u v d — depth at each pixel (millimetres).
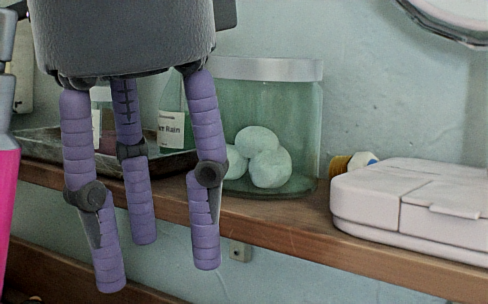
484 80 406
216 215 285
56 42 248
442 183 347
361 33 458
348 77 466
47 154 492
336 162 433
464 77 414
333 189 343
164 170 460
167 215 406
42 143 494
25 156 514
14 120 740
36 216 720
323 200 410
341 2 468
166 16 243
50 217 703
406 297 444
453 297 292
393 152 446
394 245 316
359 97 461
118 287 279
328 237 333
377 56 451
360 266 322
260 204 394
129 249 623
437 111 426
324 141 481
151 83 596
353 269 324
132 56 241
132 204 320
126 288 606
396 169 383
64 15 242
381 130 451
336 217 347
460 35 375
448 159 422
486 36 404
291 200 407
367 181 345
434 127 427
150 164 446
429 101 429
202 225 285
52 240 702
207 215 283
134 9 238
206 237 286
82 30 240
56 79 262
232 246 527
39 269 694
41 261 691
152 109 596
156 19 241
